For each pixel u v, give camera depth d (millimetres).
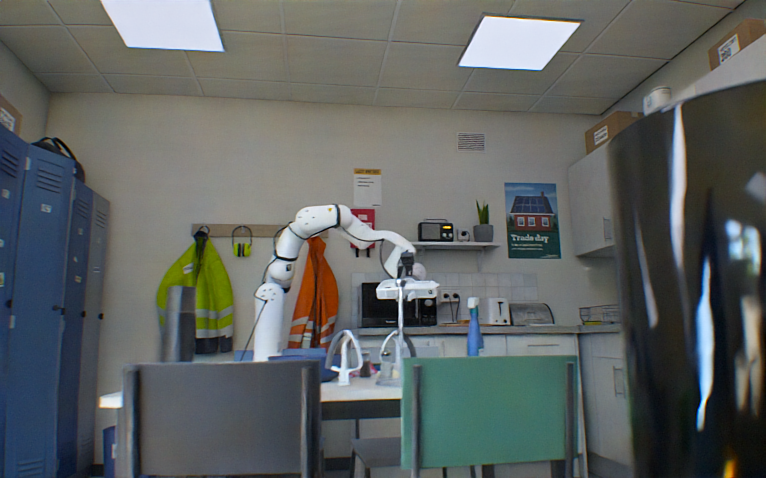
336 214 1941
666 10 3062
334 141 4164
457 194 4230
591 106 4366
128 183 3885
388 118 4263
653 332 366
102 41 3285
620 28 3254
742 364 311
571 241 4294
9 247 2472
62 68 3587
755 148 320
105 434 3274
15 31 3100
